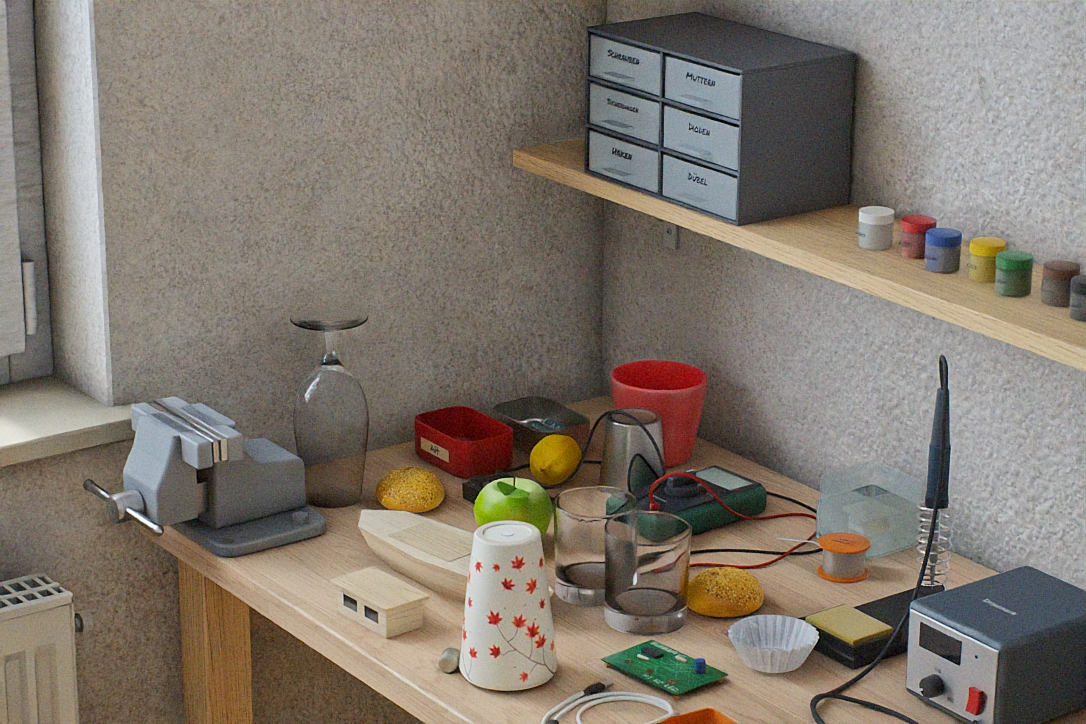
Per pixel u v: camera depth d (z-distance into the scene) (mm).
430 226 2977
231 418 2888
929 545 2444
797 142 2685
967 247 2602
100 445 2749
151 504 2664
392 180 2930
